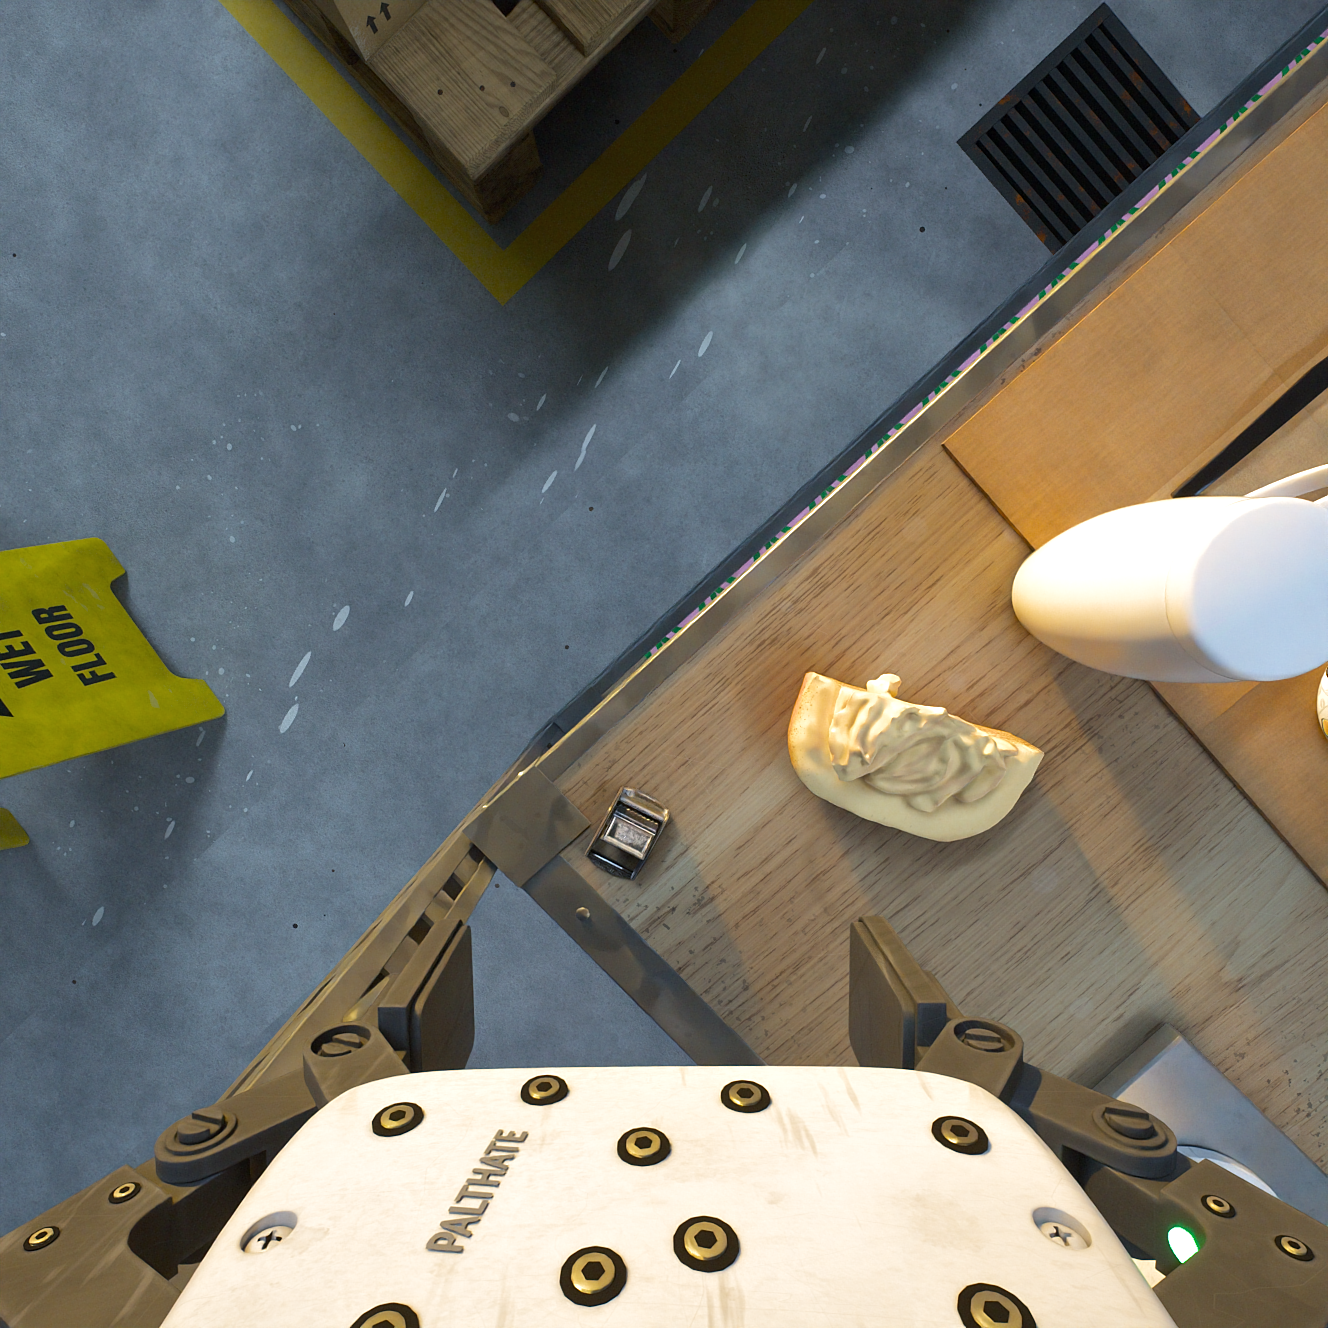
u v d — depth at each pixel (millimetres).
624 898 425
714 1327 65
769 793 419
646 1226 77
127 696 958
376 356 1027
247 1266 76
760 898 424
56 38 992
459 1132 93
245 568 1056
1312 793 412
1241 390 392
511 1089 103
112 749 1083
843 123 993
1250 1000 428
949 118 991
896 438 399
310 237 1013
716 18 982
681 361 1024
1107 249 389
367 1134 94
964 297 1013
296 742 1080
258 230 1013
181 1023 1122
